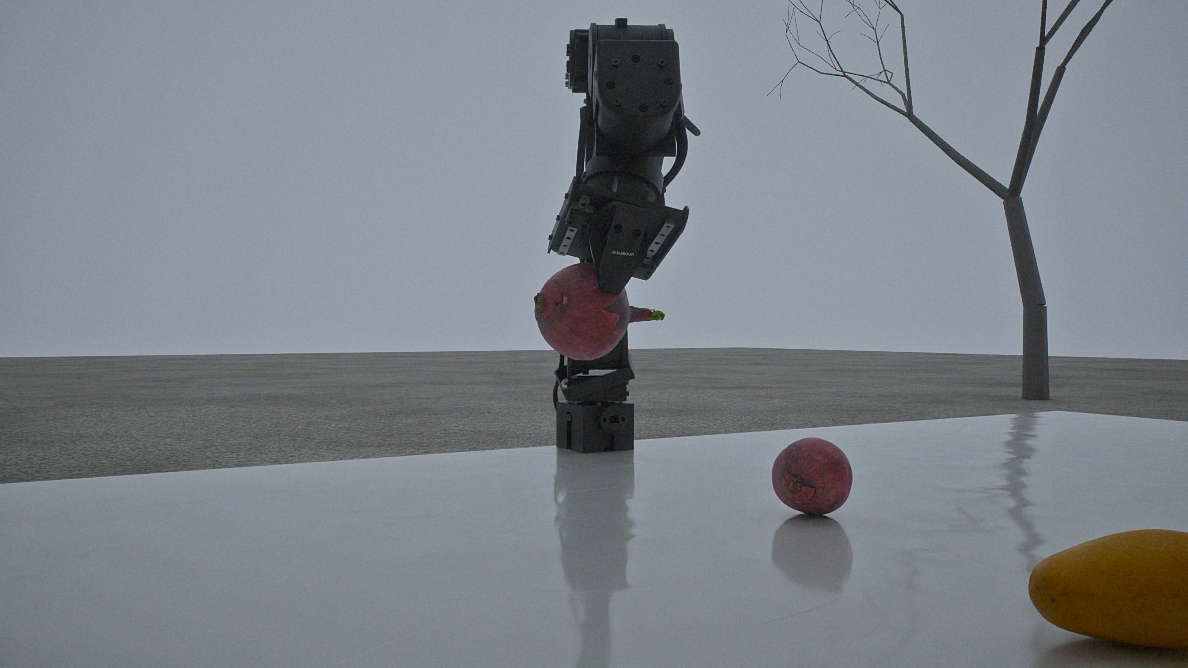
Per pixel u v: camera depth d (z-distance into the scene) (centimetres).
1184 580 47.7
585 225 69.0
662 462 119.9
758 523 82.4
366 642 51.2
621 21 76.0
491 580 63.8
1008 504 91.2
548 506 90.3
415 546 73.8
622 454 127.6
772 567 67.2
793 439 144.6
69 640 51.6
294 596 60.1
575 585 62.6
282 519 84.3
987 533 78.3
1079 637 52.0
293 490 99.4
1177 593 47.6
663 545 74.1
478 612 56.6
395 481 105.2
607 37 75.3
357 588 61.9
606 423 128.9
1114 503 91.6
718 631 53.1
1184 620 47.4
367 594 60.5
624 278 66.4
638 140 68.7
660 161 73.4
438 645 50.7
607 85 66.6
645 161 71.5
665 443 139.7
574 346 67.2
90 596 60.1
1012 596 59.9
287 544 74.5
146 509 89.0
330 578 64.4
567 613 56.4
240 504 91.5
